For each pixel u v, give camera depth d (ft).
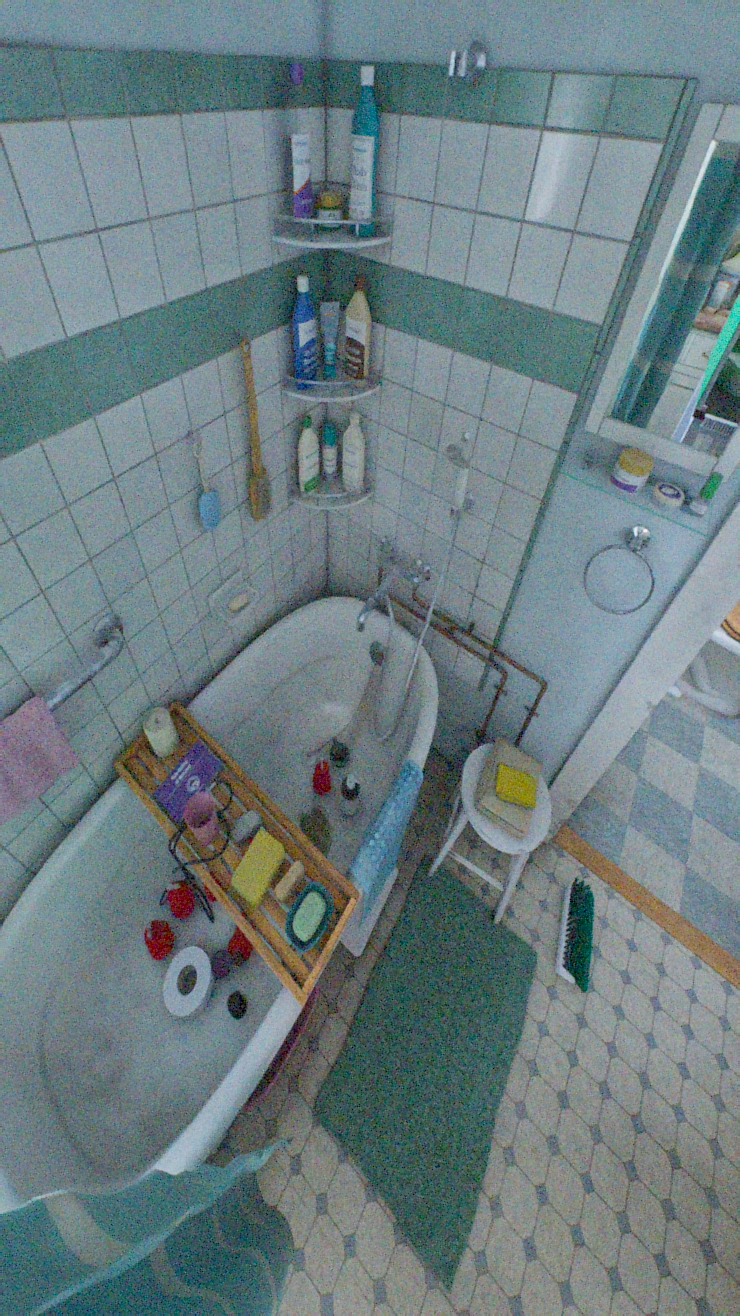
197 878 4.759
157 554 3.486
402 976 4.768
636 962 4.923
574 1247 3.718
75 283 2.360
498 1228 3.767
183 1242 1.552
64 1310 0.933
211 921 4.309
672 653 3.451
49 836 3.641
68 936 3.706
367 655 5.447
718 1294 3.596
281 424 4.130
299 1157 3.977
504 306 3.108
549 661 4.332
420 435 4.040
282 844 3.600
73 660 3.211
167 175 2.537
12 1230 0.712
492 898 5.261
